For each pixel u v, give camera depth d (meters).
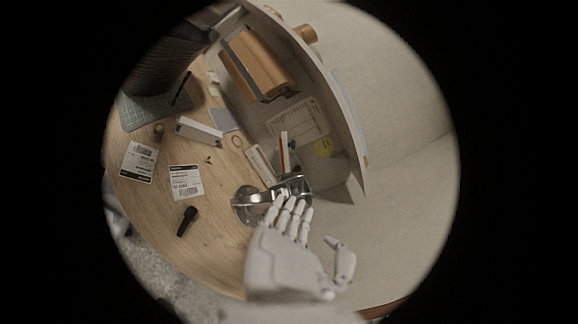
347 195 0.518
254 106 0.546
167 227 0.160
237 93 0.526
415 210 0.201
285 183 0.286
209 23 0.232
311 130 0.535
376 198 0.384
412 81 0.193
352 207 0.437
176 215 0.194
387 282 0.109
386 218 0.281
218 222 0.296
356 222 0.362
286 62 0.390
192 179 0.270
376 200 0.376
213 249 0.240
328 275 0.244
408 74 0.186
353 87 0.372
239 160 0.483
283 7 0.173
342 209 0.464
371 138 0.457
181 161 0.252
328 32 0.242
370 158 0.504
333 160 0.576
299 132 0.556
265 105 0.531
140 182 0.128
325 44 0.291
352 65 0.313
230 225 0.329
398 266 0.122
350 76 0.348
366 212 0.367
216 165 0.367
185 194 0.236
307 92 0.451
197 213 0.235
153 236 0.117
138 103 0.113
